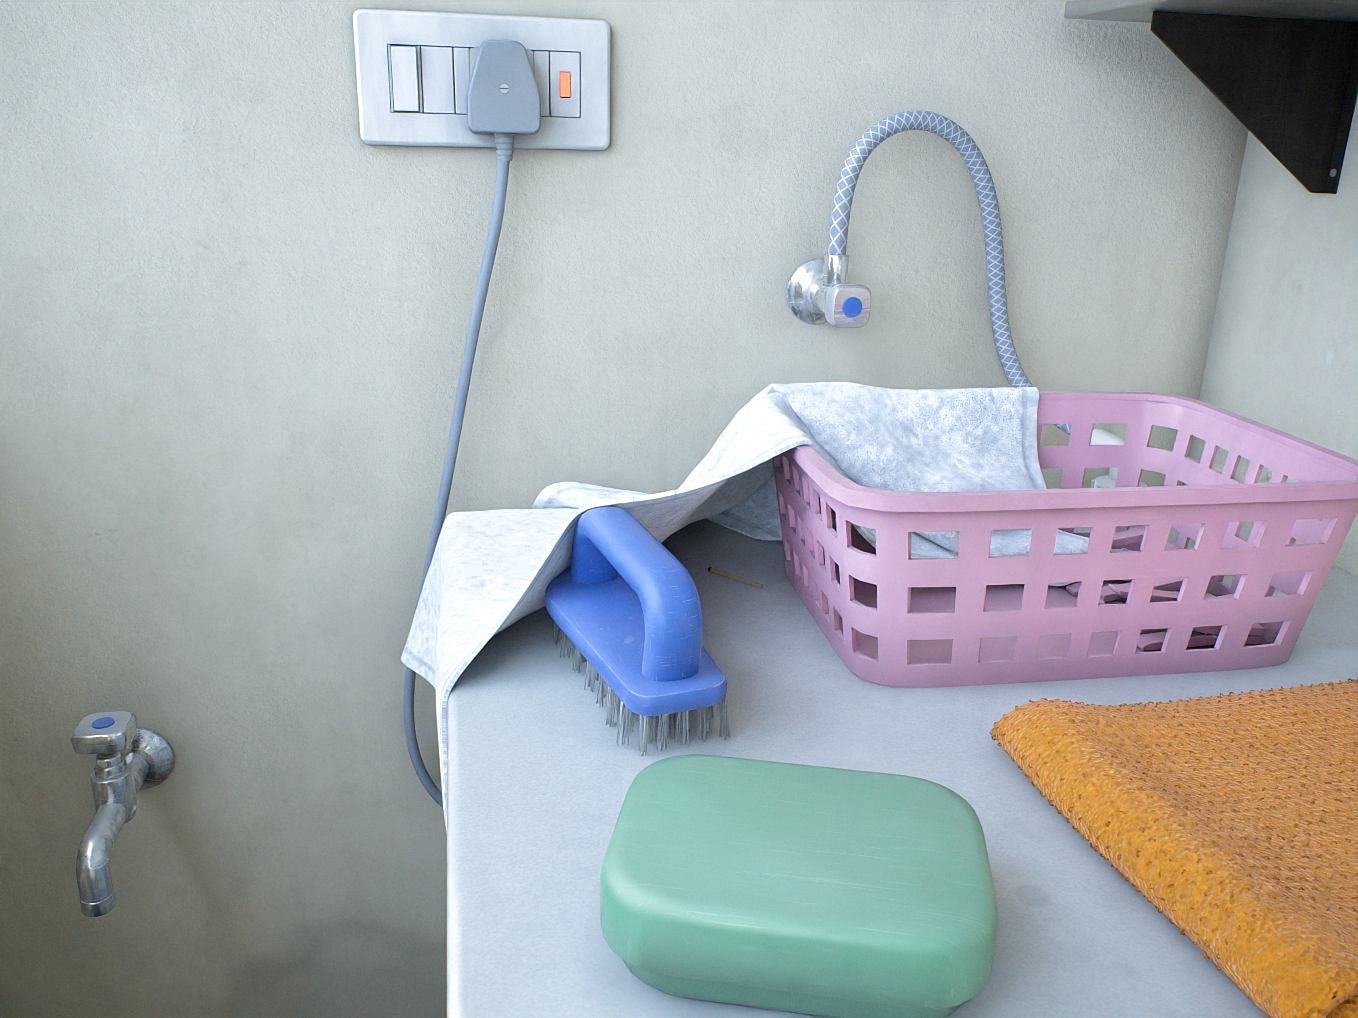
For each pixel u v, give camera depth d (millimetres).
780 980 333
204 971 970
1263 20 775
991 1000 357
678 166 826
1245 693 534
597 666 509
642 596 480
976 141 865
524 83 753
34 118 732
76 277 769
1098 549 539
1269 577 564
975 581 536
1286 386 877
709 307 866
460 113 777
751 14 801
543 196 813
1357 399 808
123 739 805
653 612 474
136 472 820
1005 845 436
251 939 969
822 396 686
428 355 834
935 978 325
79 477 813
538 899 398
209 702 890
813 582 625
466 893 400
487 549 720
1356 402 809
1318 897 379
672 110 812
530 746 497
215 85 747
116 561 838
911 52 832
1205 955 379
